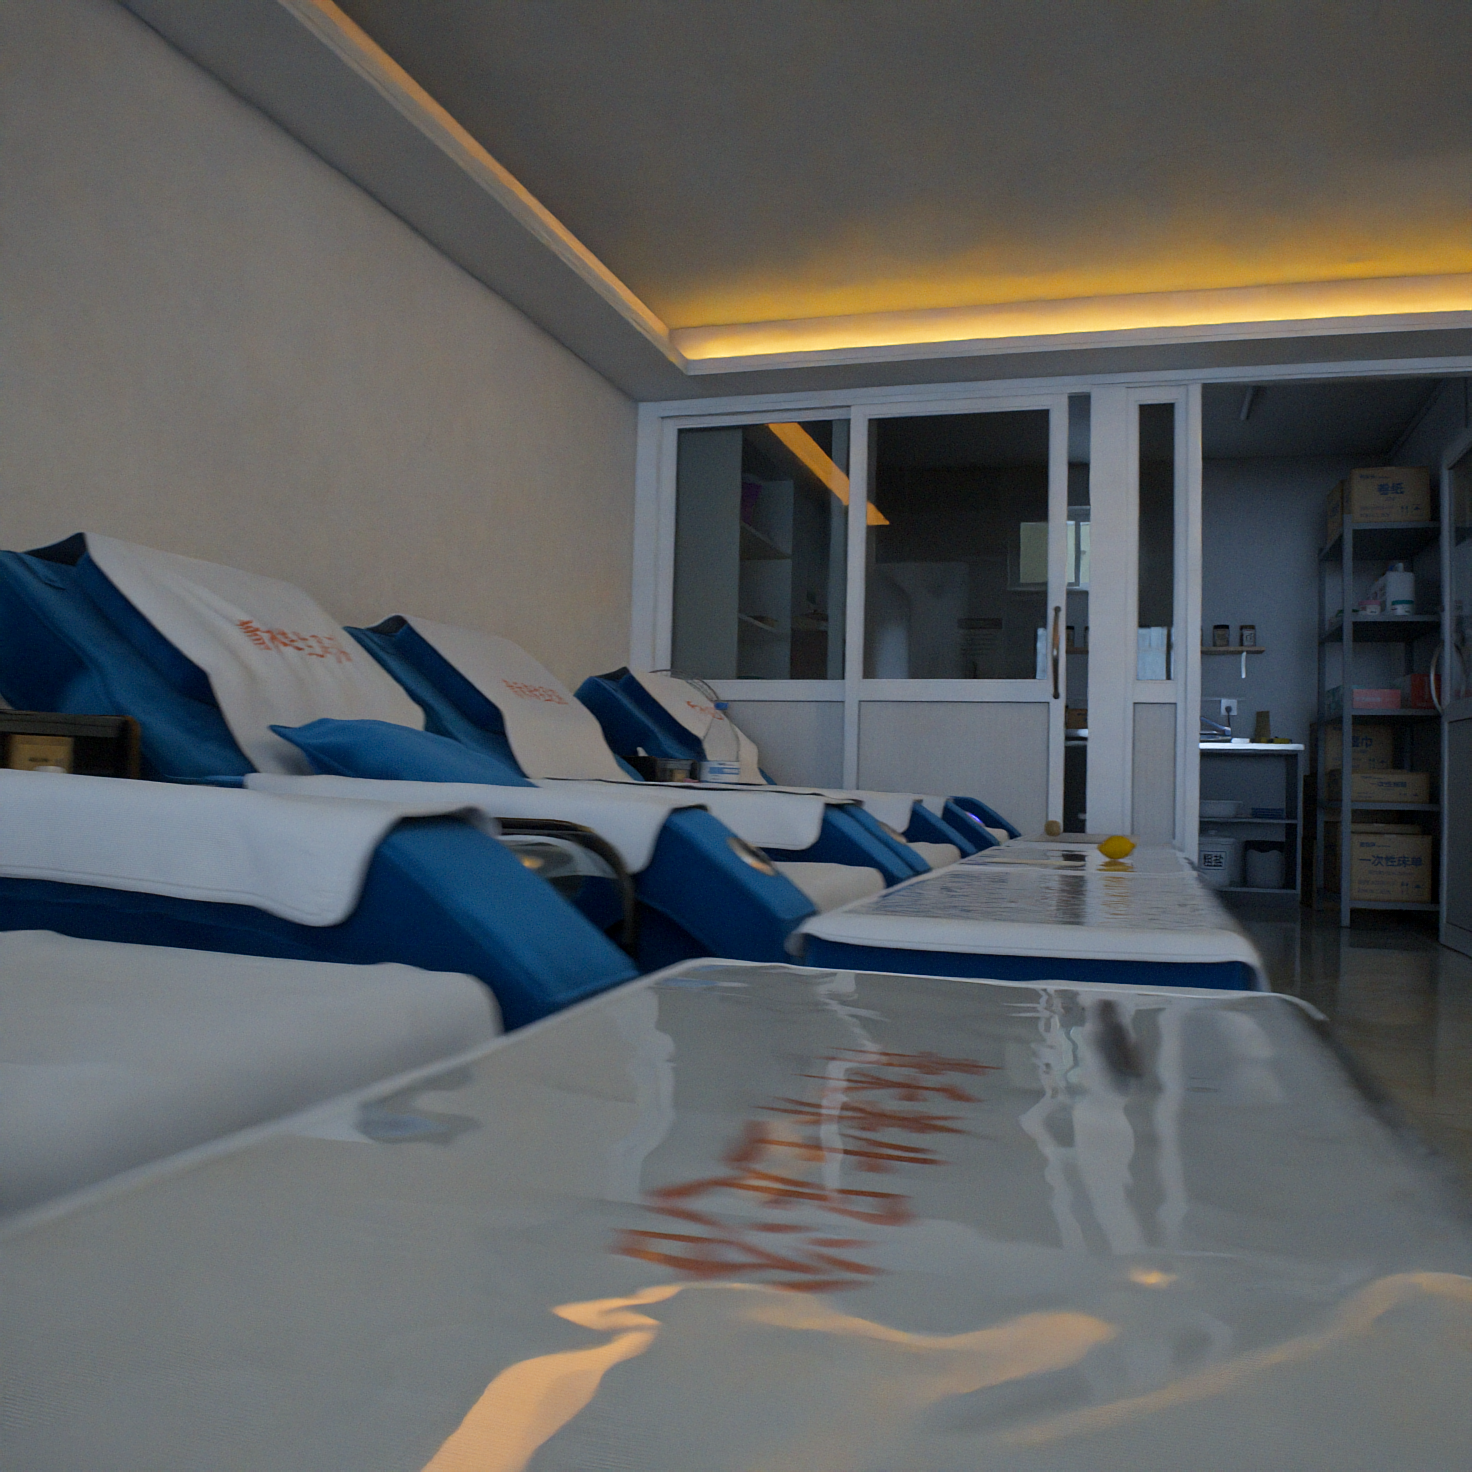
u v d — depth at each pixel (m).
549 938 0.899
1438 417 5.877
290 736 1.815
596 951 0.940
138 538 2.497
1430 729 6.019
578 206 3.779
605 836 1.419
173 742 1.709
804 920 1.449
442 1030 0.743
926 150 3.383
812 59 2.961
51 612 1.746
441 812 0.941
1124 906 1.550
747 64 2.991
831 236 3.948
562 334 4.255
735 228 3.909
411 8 2.784
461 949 0.839
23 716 1.427
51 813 0.923
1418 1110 2.355
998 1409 0.280
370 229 3.240
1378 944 5.057
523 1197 0.420
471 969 0.836
